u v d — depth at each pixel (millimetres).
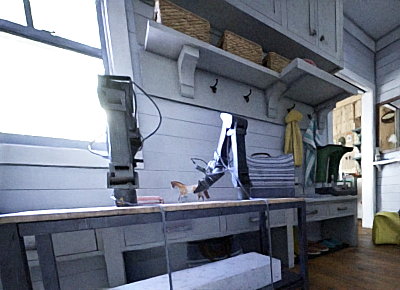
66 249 849
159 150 1425
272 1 1565
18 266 438
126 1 1276
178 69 1445
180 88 1455
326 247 2018
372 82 3065
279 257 1704
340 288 1246
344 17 2554
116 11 1235
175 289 747
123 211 552
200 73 1547
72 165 1154
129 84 740
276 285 979
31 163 1062
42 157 1084
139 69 1333
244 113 1786
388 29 2809
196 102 1540
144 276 1409
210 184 1176
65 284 1175
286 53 1906
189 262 1226
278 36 1698
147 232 1021
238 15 1485
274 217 1502
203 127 1599
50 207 1123
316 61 2040
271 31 1643
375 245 2198
